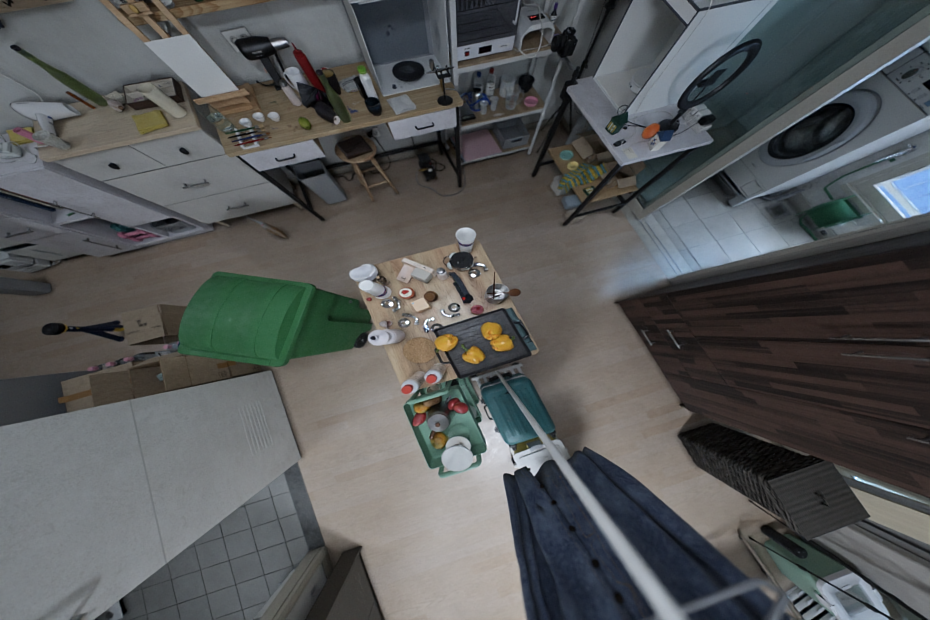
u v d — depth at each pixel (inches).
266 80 48.15
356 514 58.19
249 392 55.55
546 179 76.91
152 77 43.15
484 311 39.73
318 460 60.41
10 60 36.94
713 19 32.94
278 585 55.26
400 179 76.38
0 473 25.67
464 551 56.93
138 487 33.92
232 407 50.57
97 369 53.13
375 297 40.01
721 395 49.62
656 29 42.52
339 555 56.52
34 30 34.91
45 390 48.18
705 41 35.89
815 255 40.19
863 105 47.11
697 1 31.35
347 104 46.66
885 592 40.79
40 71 38.84
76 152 41.50
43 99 42.03
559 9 50.19
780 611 11.71
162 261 70.24
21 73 38.49
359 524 57.79
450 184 76.21
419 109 46.61
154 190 52.79
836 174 66.01
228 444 46.71
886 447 30.51
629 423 62.86
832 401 33.37
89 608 26.72
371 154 58.11
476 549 57.03
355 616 47.57
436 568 56.21
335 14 41.82
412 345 38.18
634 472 60.60
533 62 58.94
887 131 46.86
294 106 46.45
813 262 32.00
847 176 64.57
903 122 45.08
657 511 23.07
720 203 75.89
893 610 55.52
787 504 41.94
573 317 68.22
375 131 65.72
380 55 46.88
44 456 28.44
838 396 32.53
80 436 31.42
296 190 75.23
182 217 64.23
